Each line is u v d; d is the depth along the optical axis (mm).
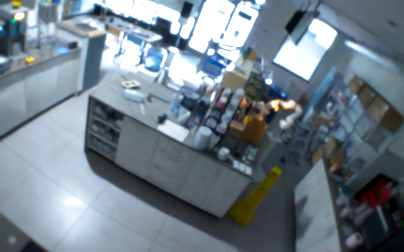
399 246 1756
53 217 2068
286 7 5994
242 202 2926
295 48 6569
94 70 3853
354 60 5566
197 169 2515
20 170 2267
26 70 2363
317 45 6330
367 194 2595
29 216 1947
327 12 3762
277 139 3505
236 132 2888
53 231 1960
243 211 2939
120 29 4901
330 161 3244
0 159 2229
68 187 2410
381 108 3078
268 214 3284
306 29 2763
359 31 3579
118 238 2214
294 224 3300
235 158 2497
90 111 2568
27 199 2066
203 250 2477
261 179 3846
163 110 2691
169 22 6751
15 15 2007
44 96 2910
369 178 2617
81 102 3631
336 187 2822
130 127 2485
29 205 2031
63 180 2447
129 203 2599
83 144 2987
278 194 3720
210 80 4677
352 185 2760
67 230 2037
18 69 2219
